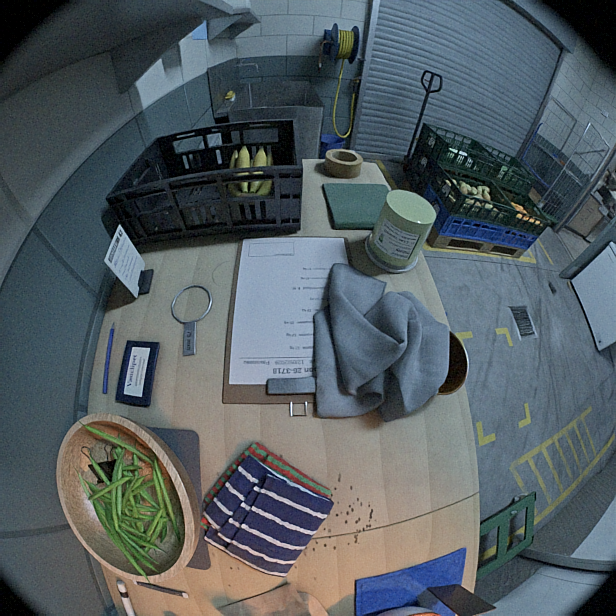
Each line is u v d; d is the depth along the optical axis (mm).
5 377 146
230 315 410
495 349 1361
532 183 1380
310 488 283
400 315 348
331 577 227
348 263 471
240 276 445
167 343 384
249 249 476
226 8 183
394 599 194
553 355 1351
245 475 282
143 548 199
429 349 329
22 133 102
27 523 87
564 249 2101
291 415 342
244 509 256
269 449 321
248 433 330
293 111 1073
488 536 793
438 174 1445
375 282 456
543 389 1222
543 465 961
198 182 373
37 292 222
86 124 239
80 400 307
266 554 223
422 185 1775
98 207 359
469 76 1226
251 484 276
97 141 292
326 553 248
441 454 318
